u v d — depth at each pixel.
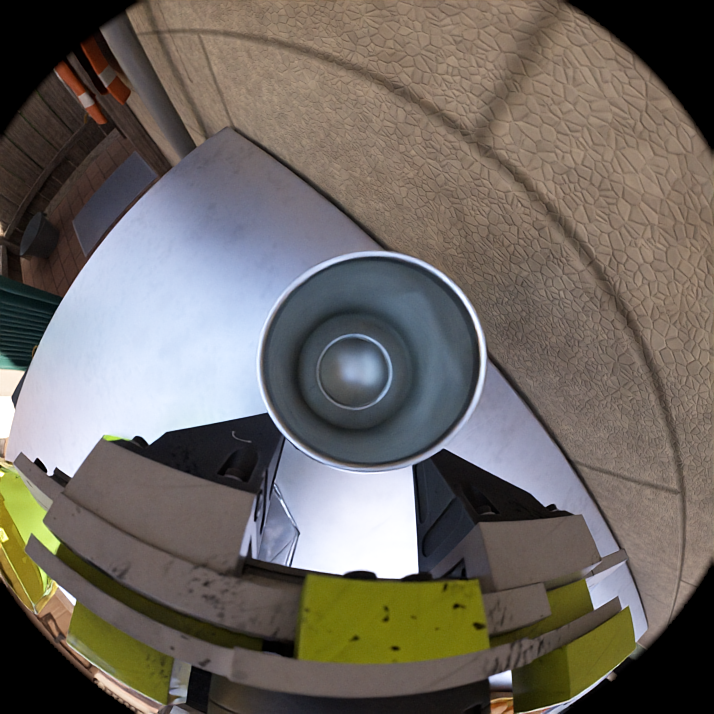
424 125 0.087
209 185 0.193
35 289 0.581
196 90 0.175
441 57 0.053
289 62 0.092
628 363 0.086
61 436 0.173
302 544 0.177
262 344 0.073
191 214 0.191
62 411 0.175
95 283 0.184
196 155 0.195
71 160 0.903
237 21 0.069
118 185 1.107
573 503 0.185
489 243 0.116
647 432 0.092
